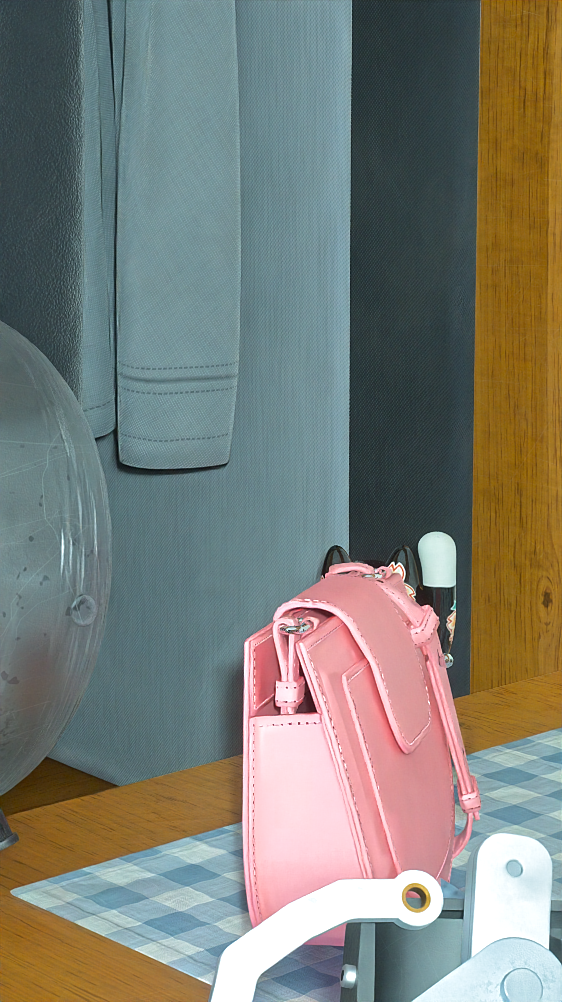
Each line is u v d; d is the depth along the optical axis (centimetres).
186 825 116.0
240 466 139.4
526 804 118.2
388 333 142.4
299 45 131.2
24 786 163.3
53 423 48.6
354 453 145.9
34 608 47.5
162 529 145.0
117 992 97.4
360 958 58.9
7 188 118.3
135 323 126.2
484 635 151.1
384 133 140.1
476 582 151.0
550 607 146.6
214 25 124.5
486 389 148.1
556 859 110.9
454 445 140.7
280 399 136.2
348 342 133.1
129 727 150.4
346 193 131.5
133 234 125.0
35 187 119.0
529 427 145.9
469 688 143.3
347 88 130.3
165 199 126.0
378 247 141.9
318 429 134.9
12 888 108.3
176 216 126.4
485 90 144.8
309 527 136.4
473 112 136.4
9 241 118.9
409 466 142.8
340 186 131.4
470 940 57.9
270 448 137.4
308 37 130.8
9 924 104.3
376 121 140.3
